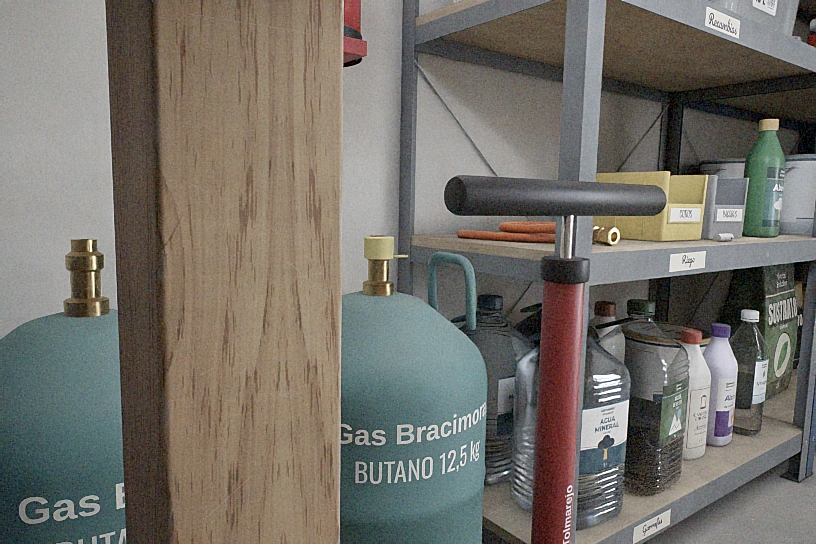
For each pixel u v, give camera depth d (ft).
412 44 3.381
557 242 2.627
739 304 5.012
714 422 4.080
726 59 3.970
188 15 0.620
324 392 0.769
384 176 3.494
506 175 4.102
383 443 2.170
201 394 0.671
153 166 0.621
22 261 2.460
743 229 4.285
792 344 5.302
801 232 4.667
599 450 2.990
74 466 1.634
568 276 1.591
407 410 2.178
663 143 5.203
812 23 4.562
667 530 3.760
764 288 4.872
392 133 3.495
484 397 2.490
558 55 3.950
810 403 4.421
